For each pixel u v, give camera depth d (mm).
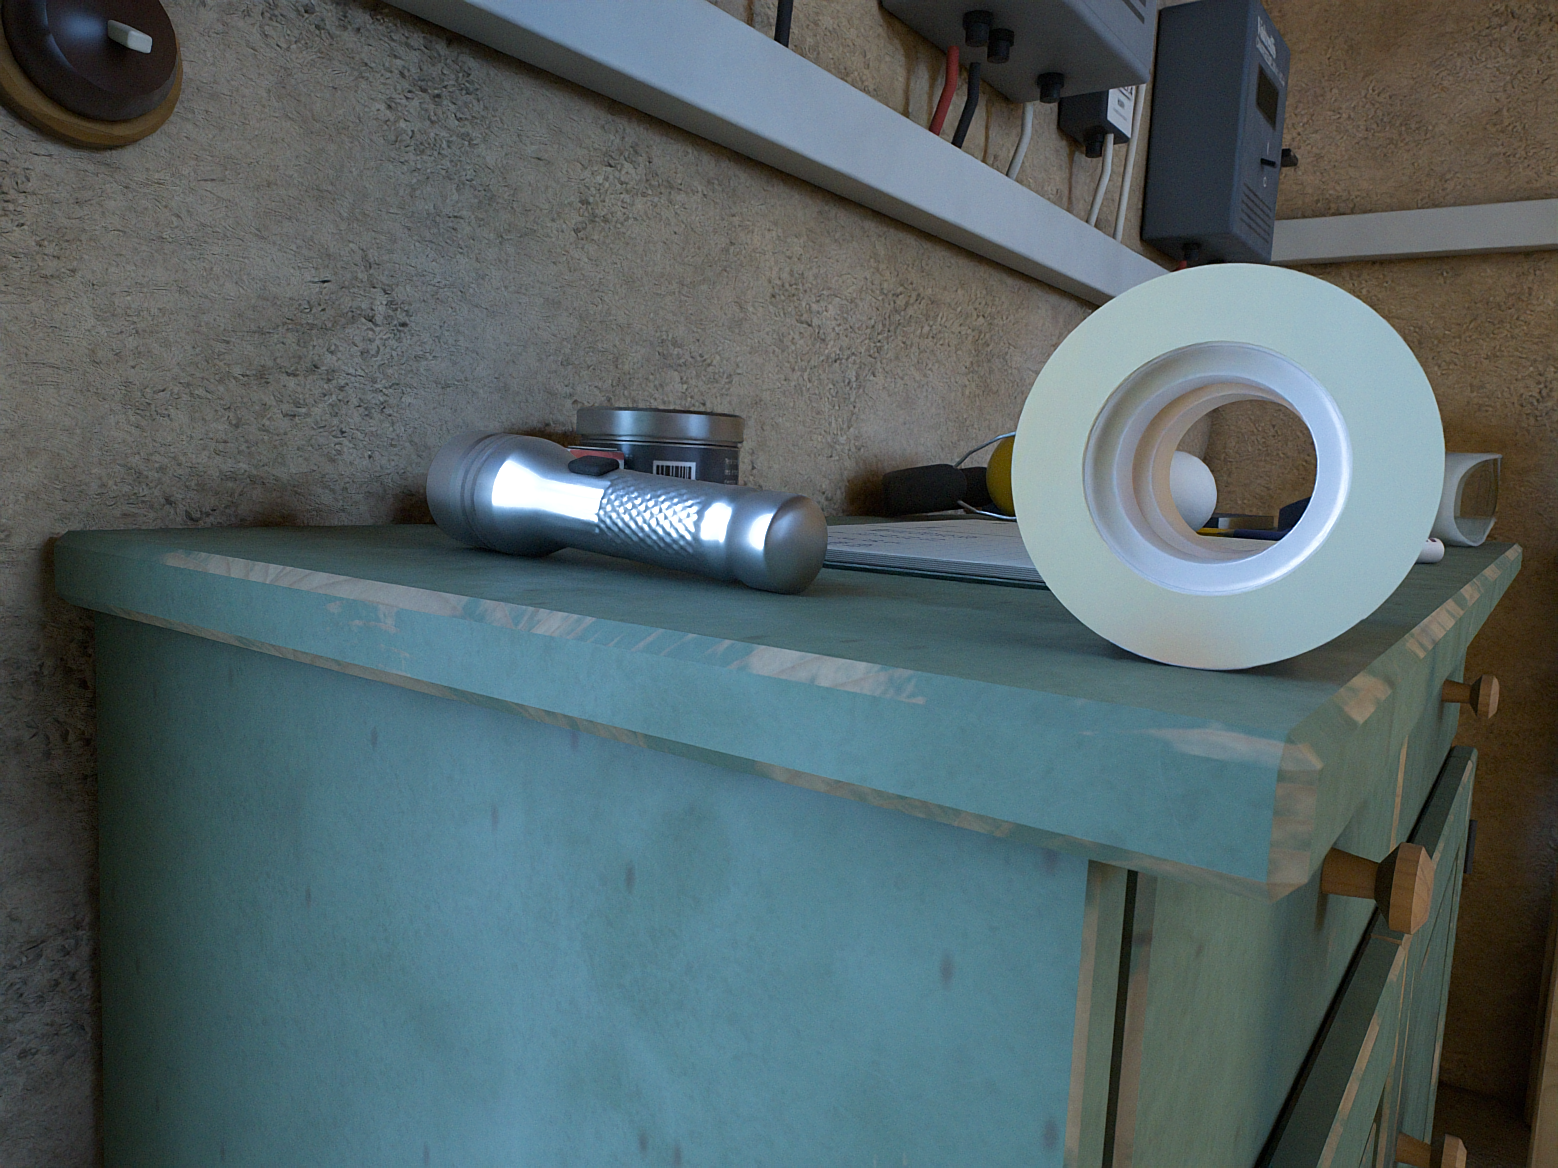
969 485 933
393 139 532
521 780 294
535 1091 298
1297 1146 386
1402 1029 593
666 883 266
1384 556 212
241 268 475
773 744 226
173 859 407
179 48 434
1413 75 1610
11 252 405
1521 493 1567
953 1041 223
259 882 373
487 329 590
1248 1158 343
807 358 840
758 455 797
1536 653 1571
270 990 373
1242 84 1316
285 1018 369
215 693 382
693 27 627
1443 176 1593
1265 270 218
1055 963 210
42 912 437
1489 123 1564
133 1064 436
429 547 421
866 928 234
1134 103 1229
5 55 386
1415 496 209
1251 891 177
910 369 971
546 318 625
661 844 266
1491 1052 1629
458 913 312
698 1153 265
